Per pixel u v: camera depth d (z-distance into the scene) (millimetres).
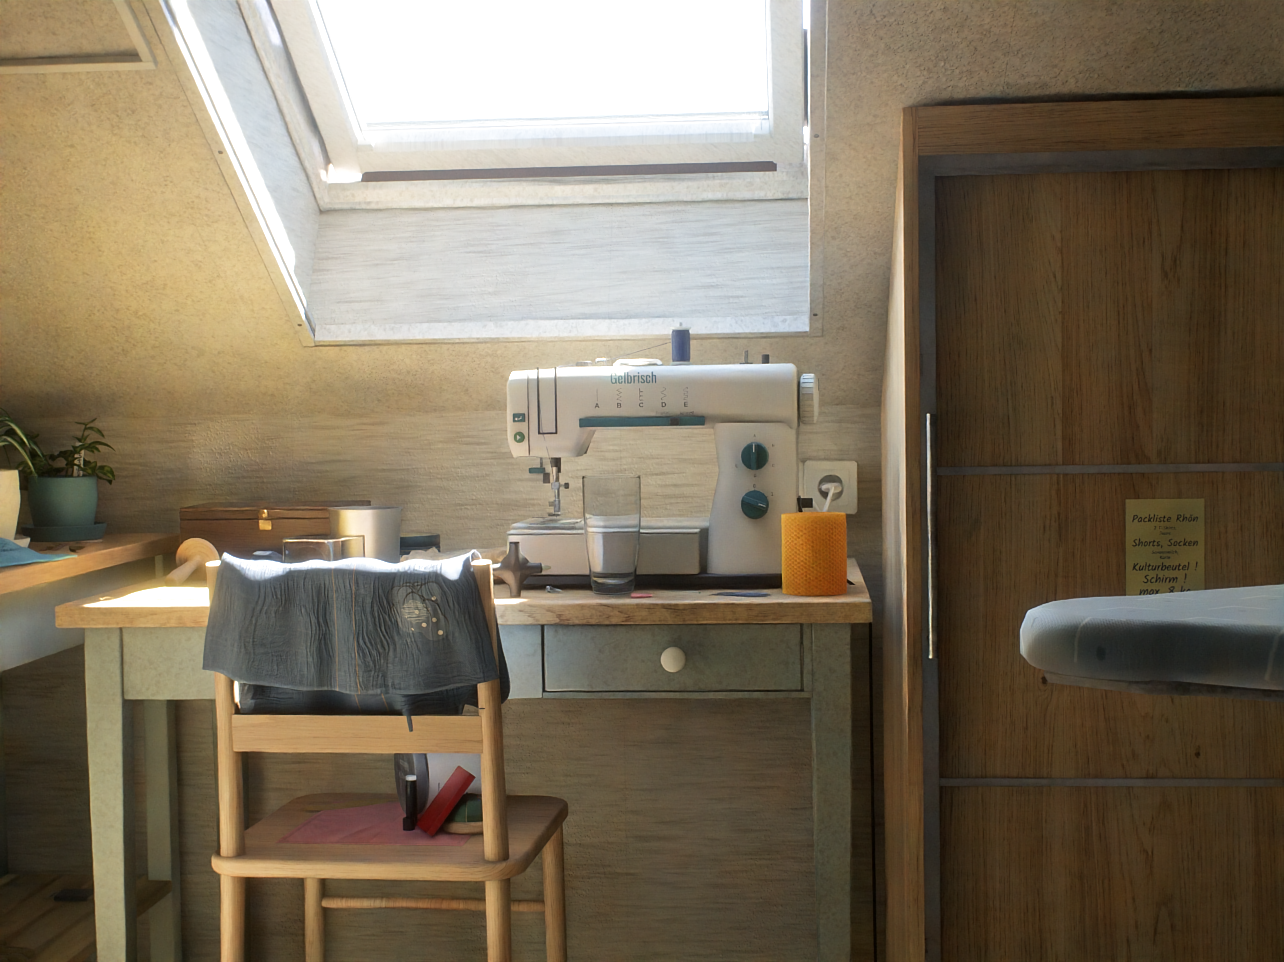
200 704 2962
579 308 2736
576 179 2806
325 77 2644
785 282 2728
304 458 2928
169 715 2900
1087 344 2237
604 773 2914
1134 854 2263
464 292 2765
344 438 2922
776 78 2620
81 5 2089
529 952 2938
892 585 2539
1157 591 2244
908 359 2206
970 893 2281
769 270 2740
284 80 2597
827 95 2195
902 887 2375
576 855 2924
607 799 2916
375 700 2226
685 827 2908
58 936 2622
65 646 2522
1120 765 2259
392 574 2165
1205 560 2239
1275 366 2221
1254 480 2229
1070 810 2267
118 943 2376
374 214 2842
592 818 2919
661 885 2916
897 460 2377
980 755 2272
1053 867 2272
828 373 2771
